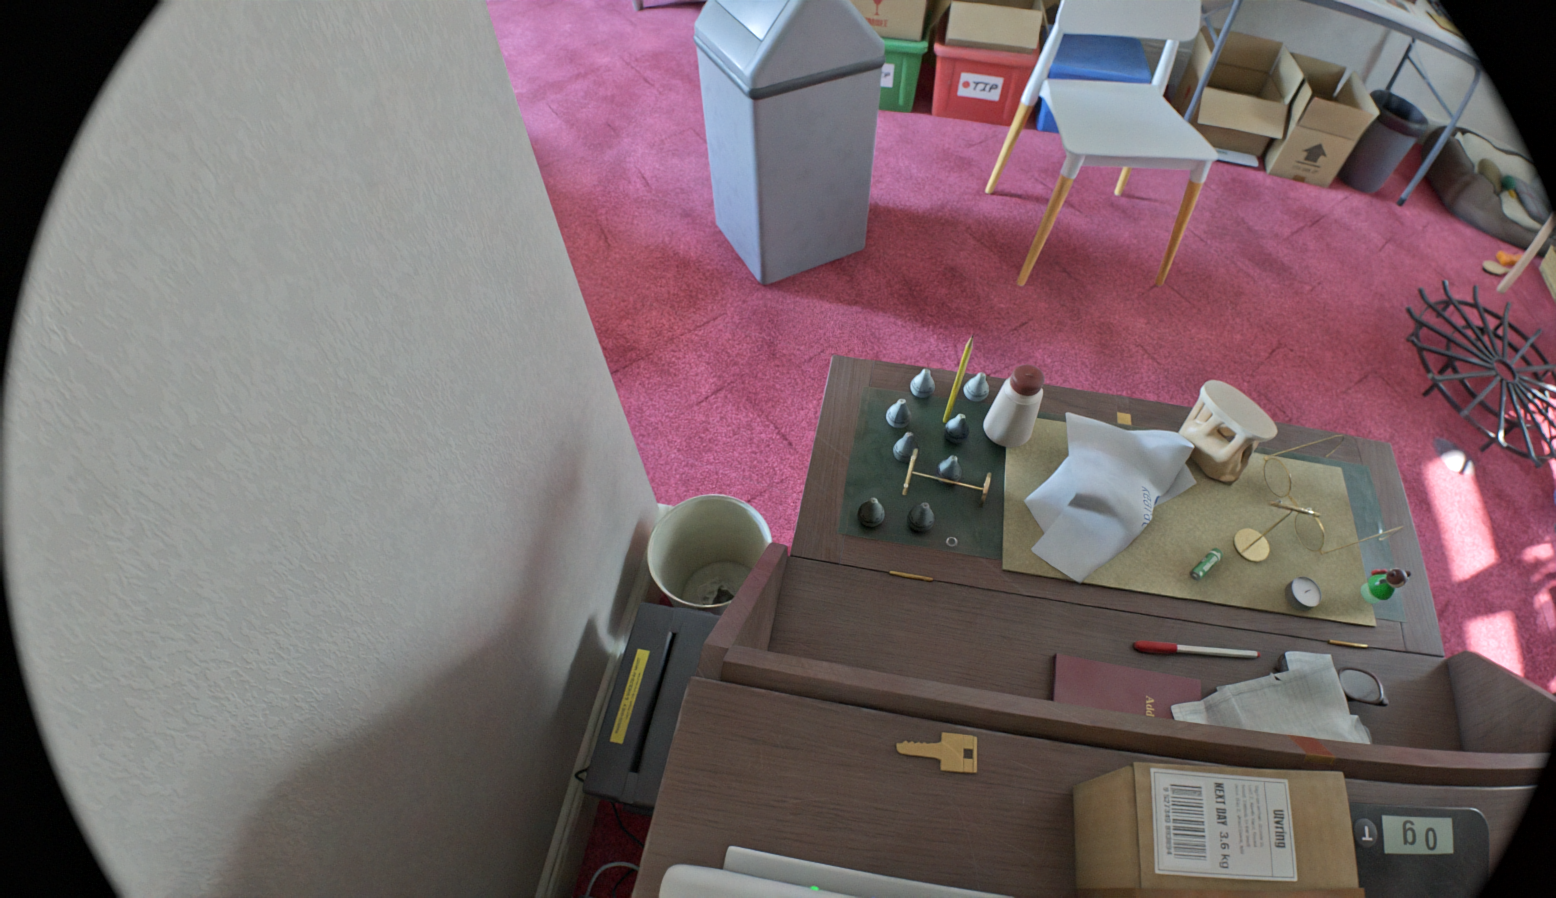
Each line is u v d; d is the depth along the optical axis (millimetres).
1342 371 1925
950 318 2014
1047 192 2333
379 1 484
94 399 332
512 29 3007
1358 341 1991
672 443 1781
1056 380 1893
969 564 800
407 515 652
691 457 1759
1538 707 568
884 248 2173
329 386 524
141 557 377
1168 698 703
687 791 417
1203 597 773
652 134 2509
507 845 976
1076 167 1742
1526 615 1508
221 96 373
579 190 2334
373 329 563
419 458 658
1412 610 763
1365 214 2337
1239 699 713
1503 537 1629
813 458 877
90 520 338
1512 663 1444
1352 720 670
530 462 888
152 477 379
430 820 758
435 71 570
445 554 727
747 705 444
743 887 262
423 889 754
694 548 1513
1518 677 616
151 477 379
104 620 353
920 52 2349
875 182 2351
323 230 487
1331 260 2188
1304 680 694
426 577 698
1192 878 311
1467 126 2498
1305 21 2397
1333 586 777
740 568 1593
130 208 330
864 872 386
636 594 1396
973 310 2031
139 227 340
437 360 661
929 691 453
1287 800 327
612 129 2531
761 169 1730
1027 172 2392
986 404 922
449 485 716
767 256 1976
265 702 495
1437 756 424
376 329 567
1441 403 1868
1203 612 768
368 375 567
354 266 527
